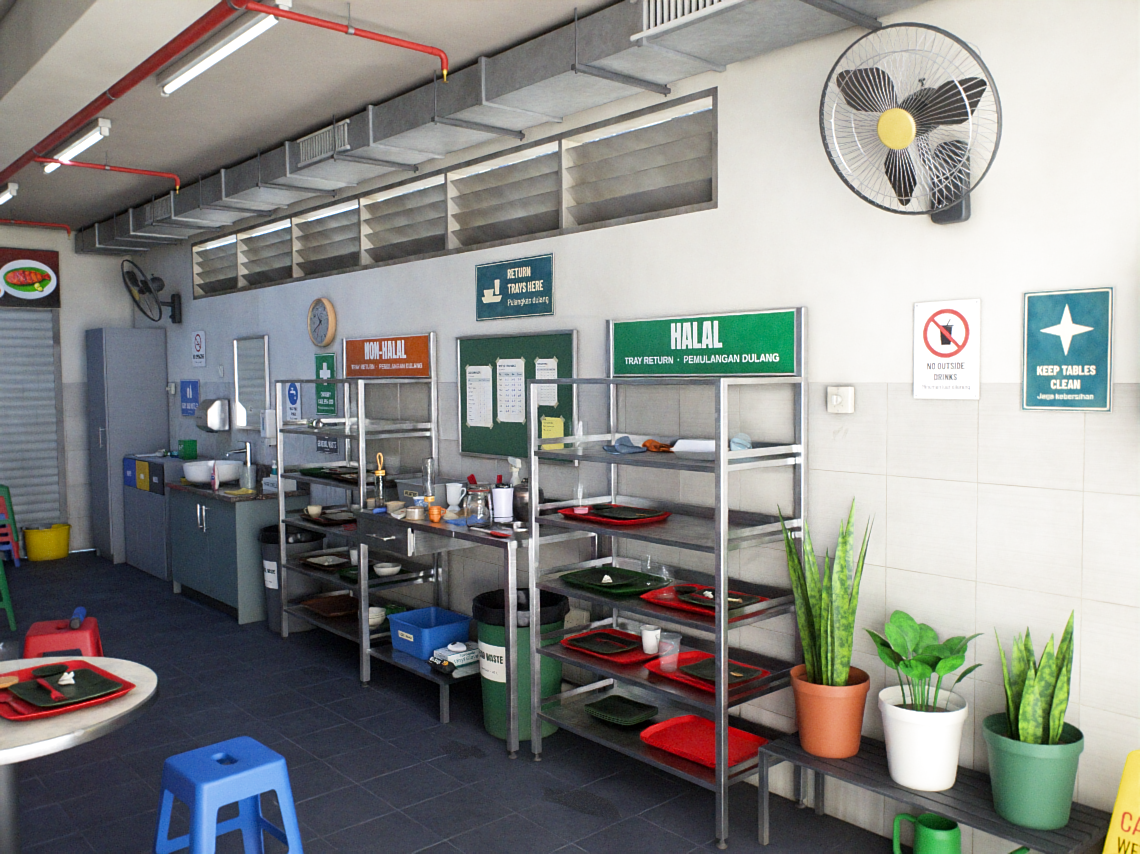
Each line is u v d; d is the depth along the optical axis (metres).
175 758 2.753
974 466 2.885
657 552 3.899
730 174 3.532
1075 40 2.619
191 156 5.620
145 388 8.061
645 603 3.412
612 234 4.014
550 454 3.667
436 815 3.358
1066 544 2.695
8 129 3.921
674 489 3.813
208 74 4.095
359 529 4.695
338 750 3.948
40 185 6.419
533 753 3.895
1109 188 2.571
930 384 2.972
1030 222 2.730
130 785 3.632
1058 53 2.653
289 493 6.141
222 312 7.207
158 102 4.505
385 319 5.428
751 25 3.039
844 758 3.022
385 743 4.018
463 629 4.646
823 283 3.254
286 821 2.730
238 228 6.915
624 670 3.486
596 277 4.099
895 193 2.835
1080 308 2.633
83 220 7.870
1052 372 2.696
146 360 8.058
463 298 4.845
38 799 3.520
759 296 3.457
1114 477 2.594
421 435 5.041
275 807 3.434
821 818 3.305
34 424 8.280
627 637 3.892
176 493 6.709
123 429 7.957
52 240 8.325
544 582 3.771
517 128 4.289
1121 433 2.576
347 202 5.720
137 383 8.017
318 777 3.686
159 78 4.079
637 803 3.435
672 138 3.836
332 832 3.242
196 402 7.672
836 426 3.240
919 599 3.040
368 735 4.109
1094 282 2.610
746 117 3.466
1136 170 2.520
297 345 6.281
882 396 3.106
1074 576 2.683
